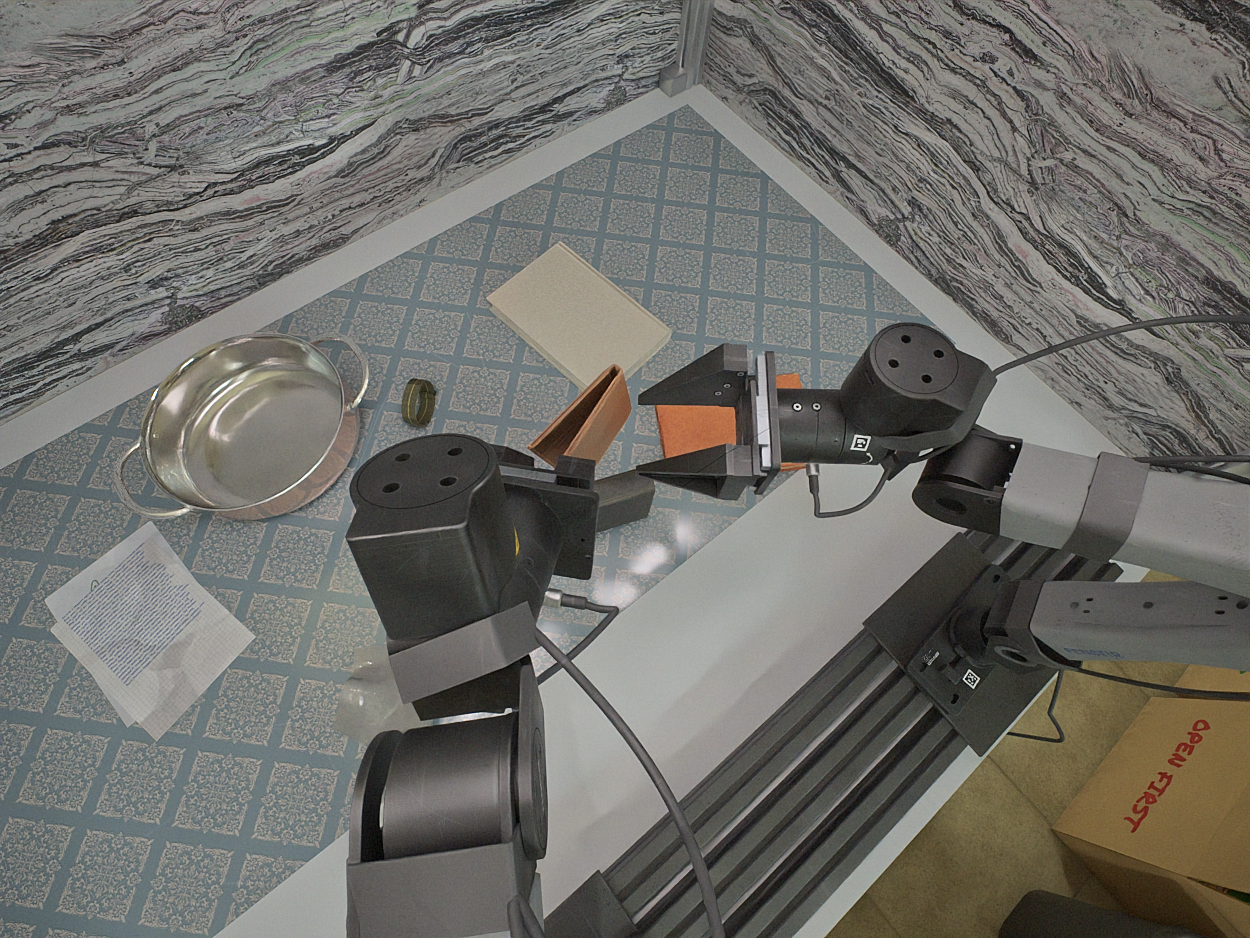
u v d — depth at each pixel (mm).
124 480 730
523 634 231
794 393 427
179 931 561
